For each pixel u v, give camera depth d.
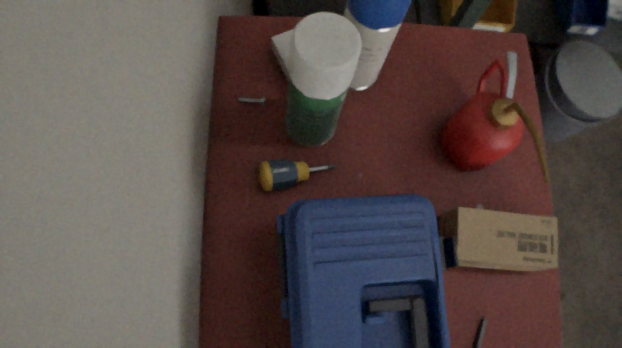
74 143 0.189
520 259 0.484
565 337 1.341
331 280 0.381
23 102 0.145
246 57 0.595
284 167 0.524
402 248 0.391
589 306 1.371
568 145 1.516
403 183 0.564
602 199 1.472
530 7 1.450
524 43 0.631
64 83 0.176
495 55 0.621
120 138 0.249
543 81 1.368
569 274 1.395
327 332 0.370
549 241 0.492
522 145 0.588
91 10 0.198
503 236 0.490
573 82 1.272
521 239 0.490
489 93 0.506
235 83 0.584
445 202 0.561
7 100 0.135
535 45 1.440
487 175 0.573
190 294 0.460
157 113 0.326
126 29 0.249
